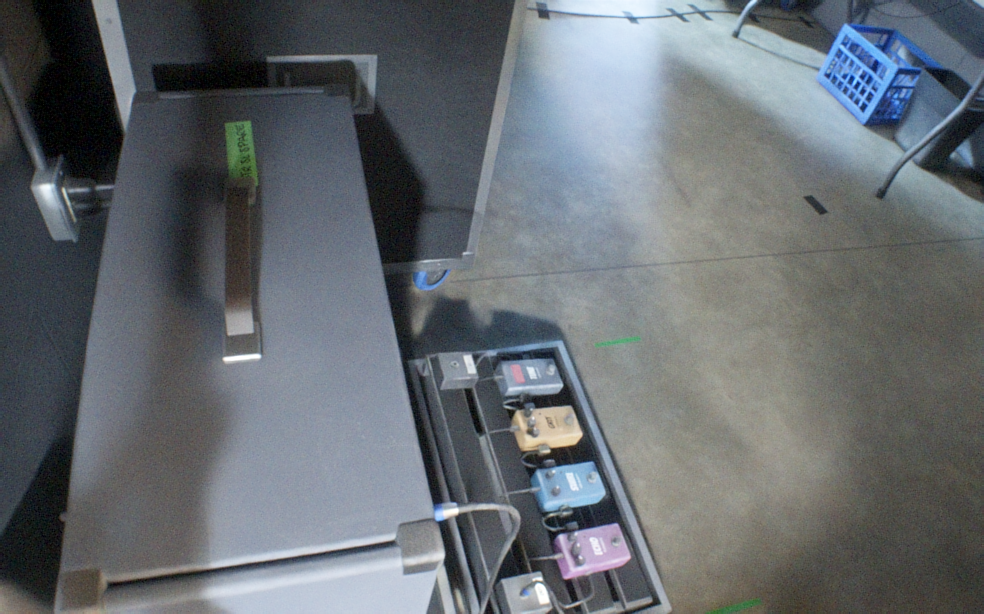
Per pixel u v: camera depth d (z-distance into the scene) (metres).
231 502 0.463
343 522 0.471
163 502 0.452
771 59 2.743
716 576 1.175
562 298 1.569
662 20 2.772
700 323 1.600
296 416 0.521
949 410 1.566
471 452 1.146
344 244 0.654
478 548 1.033
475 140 1.129
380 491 0.493
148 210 0.634
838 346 1.641
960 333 1.777
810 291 1.762
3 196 0.742
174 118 0.736
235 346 0.542
